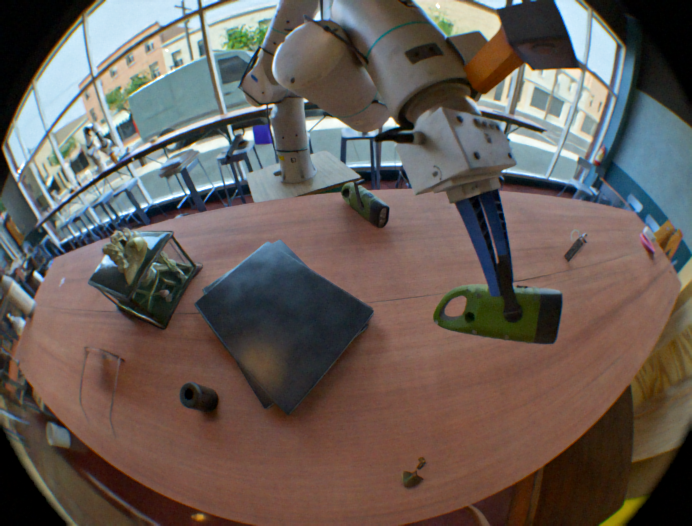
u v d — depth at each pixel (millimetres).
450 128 122
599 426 275
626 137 1231
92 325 277
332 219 449
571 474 216
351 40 157
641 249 367
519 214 460
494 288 175
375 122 312
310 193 736
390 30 120
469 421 202
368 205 399
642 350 165
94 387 192
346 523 132
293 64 171
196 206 2500
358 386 245
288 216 463
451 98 137
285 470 176
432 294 326
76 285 353
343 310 285
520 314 160
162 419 195
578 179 2618
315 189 739
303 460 186
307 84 180
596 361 202
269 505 143
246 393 237
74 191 1498
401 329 292
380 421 216
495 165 141
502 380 228
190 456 169
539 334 146
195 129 1511
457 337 277
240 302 295
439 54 115
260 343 256
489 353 256
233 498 142
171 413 204
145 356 254
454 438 191
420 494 151
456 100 134
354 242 403
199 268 377
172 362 255
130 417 182
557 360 227
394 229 423
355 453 192
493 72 100
